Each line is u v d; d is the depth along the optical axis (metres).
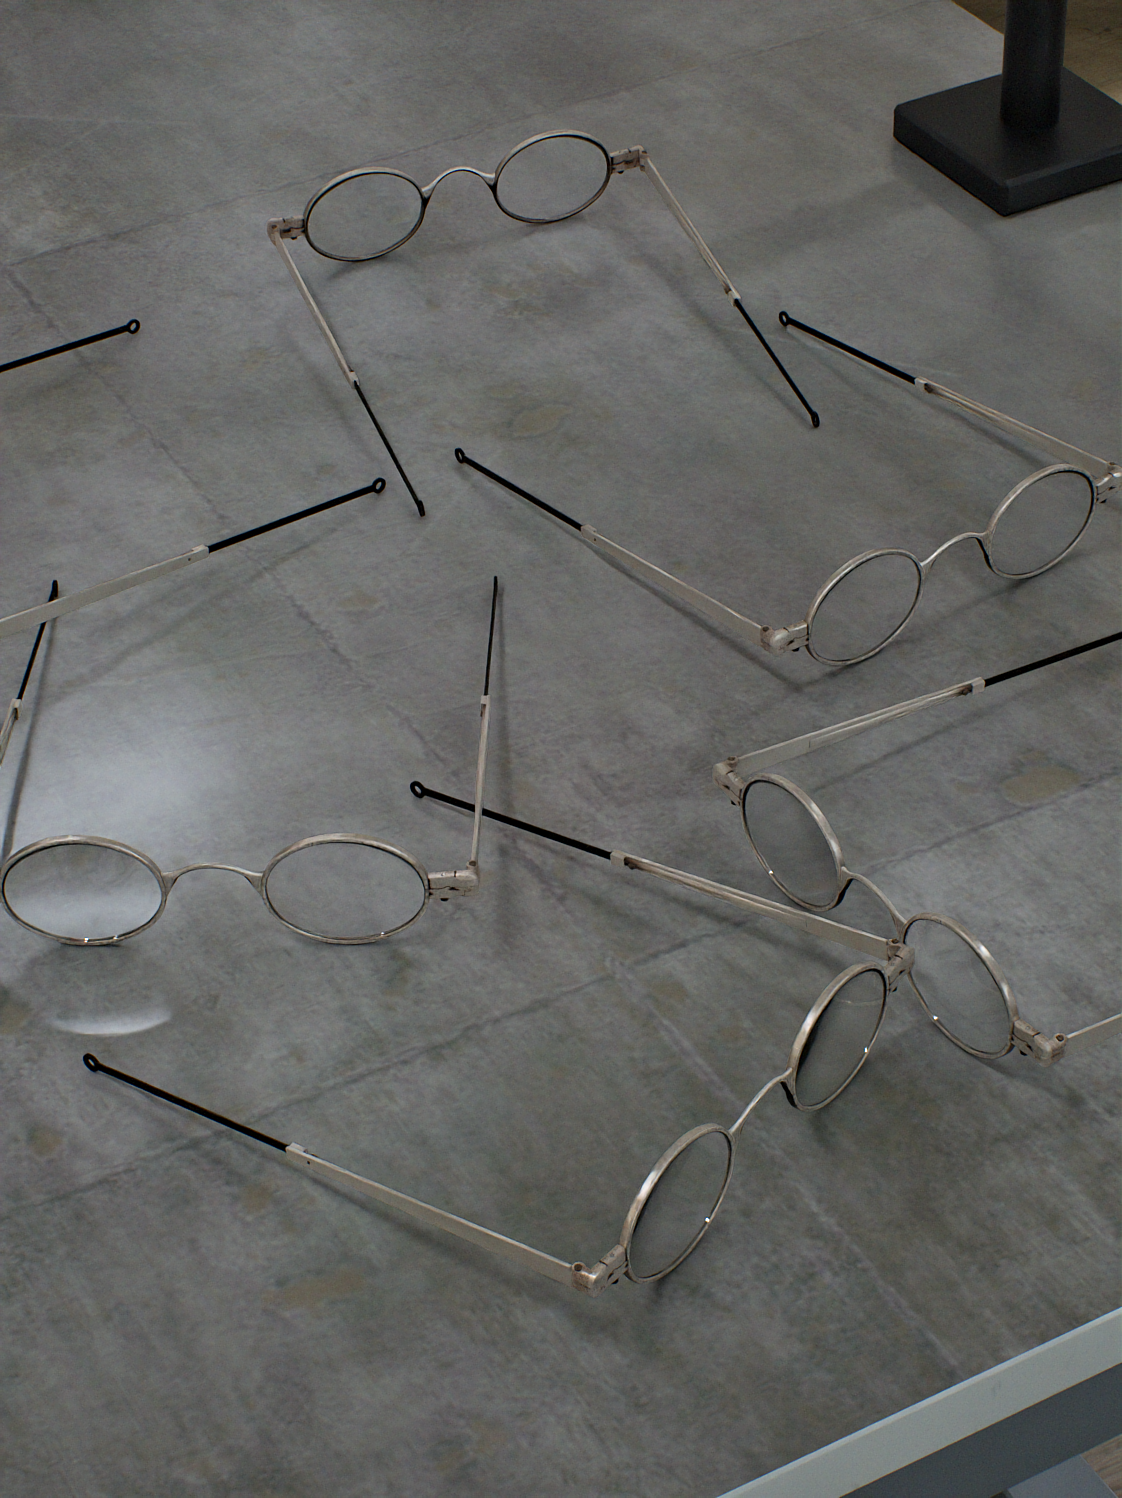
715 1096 0.698
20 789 0.785
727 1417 0.630
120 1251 0.667
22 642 0.831
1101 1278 0.655
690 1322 0.649
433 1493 0.617
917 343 0.932
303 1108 0.698
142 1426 0.632
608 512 0.870
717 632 0.827
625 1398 0.634
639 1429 0.628
